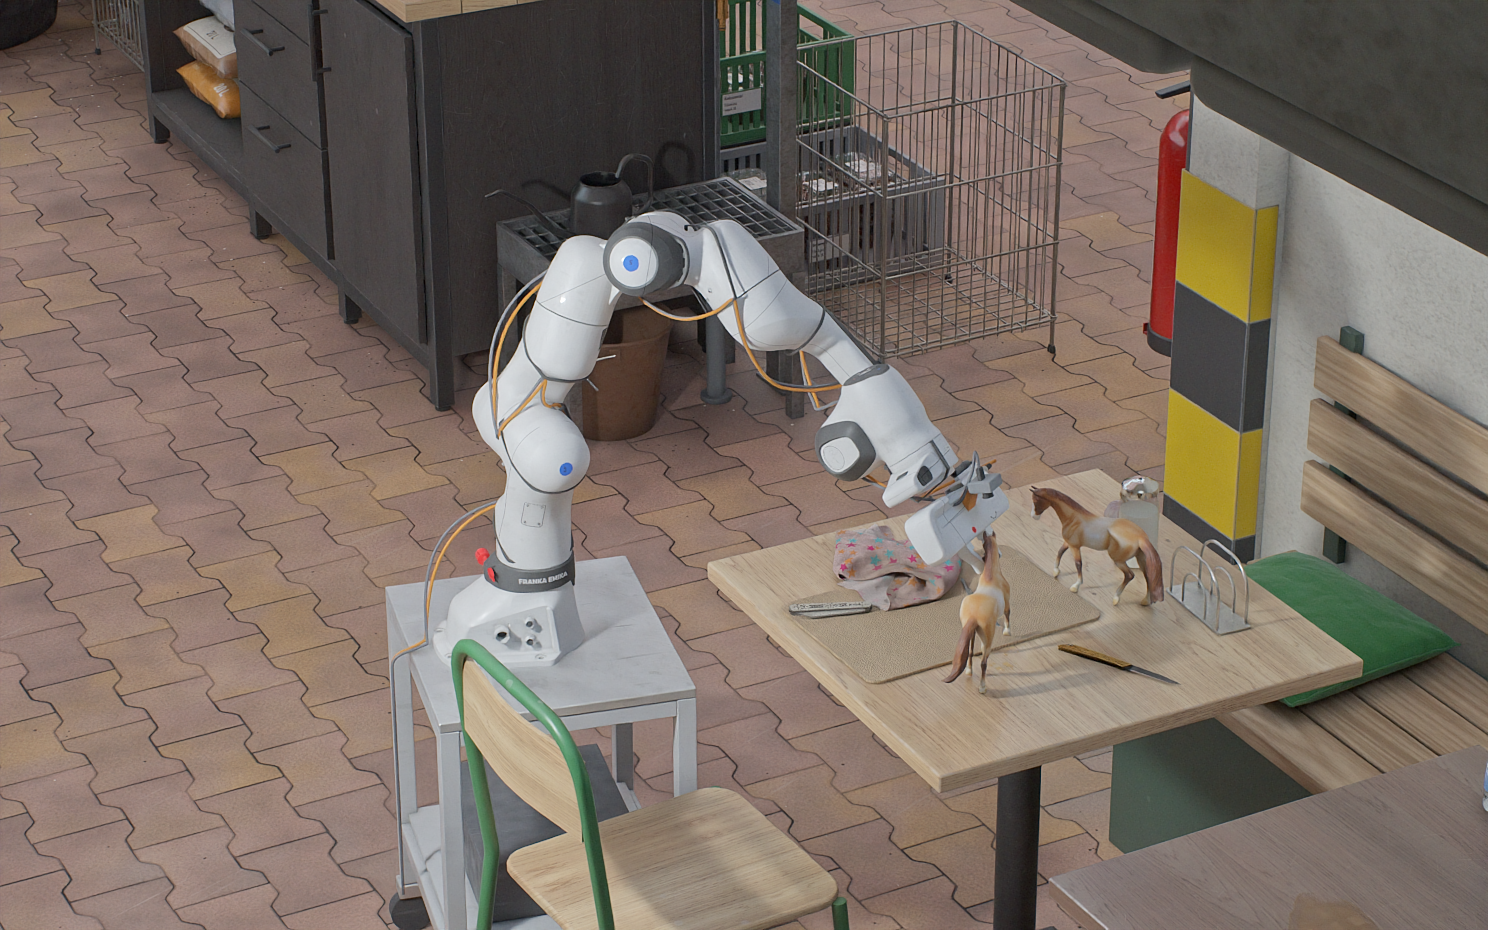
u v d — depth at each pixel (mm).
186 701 6258
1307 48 795
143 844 5836
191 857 5799
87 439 7223
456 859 5082
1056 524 5243
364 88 7259
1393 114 772
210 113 8534
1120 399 7379
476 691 4761
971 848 5811
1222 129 5704
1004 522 5249
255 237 8185
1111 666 4857
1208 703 4770
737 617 6527
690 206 7288
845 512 6912
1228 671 4844
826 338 4966
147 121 8880
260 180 7994
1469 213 762
